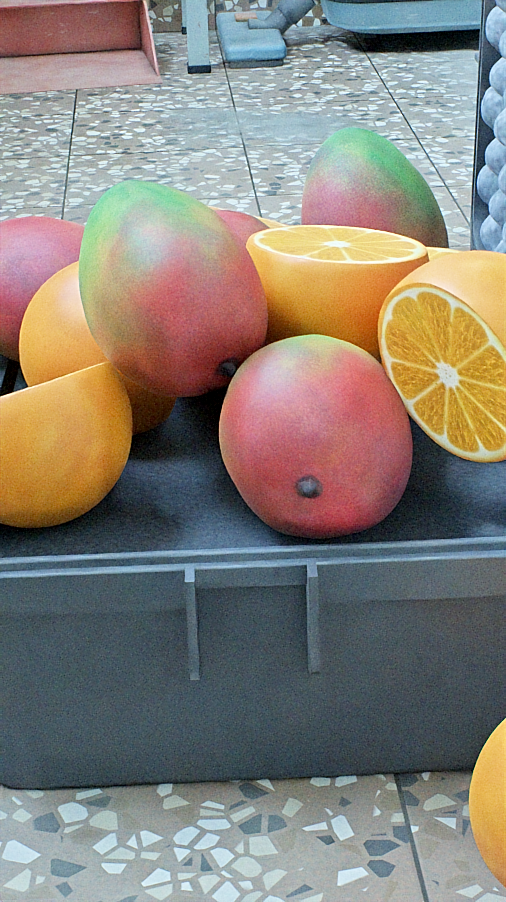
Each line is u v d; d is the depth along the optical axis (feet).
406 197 3.482
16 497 2.700
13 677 2.760
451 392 2.674
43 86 7.543
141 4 7.998
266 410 2.601
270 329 2.943
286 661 2.761
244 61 7.785
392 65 7.757
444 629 2.744
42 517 2.746
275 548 2.652
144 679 2.768
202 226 2.687
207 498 2.933
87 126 6.924
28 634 2.725
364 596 2.667
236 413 2.636
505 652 2.767
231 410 2.651
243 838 2.731
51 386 2.673
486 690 2.797
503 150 3.570
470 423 2.675
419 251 2.966
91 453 2.704
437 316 2.609
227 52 7.750
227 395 2.684
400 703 2.803
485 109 3.639
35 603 2.655
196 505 2.910
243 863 2.675
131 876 2.655
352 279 2.851
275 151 6.485
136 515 2.883
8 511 2.729
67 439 2.675
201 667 2.761
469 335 2.573
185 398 3.330
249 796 2.831
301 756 2.843
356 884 2.621
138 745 2.823
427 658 2.767
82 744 2.819
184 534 2.814
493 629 2.747
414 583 2.661
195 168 6.306
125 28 8.159
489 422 2.638
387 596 2.669
